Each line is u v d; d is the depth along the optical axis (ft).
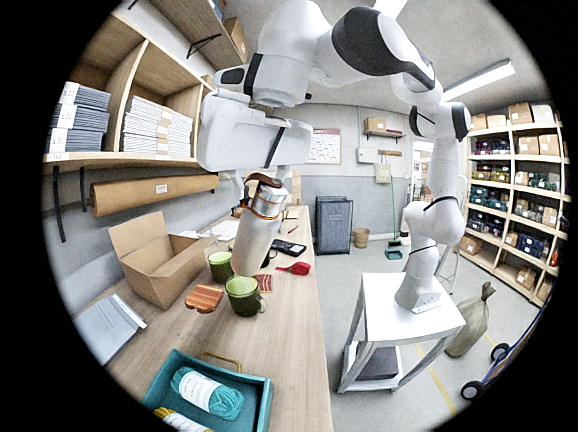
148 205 1.627
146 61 0.695
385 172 8.233
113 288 0.636
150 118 0.925
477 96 3.352
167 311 0.814
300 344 0.811
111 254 0.813
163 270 0.850
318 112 8.156
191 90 1.607
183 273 1.221
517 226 2.575
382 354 1.781
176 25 1.024
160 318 0.700
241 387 0.392
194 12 0.941
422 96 0.794
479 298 1.553
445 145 1.137
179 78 1.310
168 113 1.157
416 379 1.166
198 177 2.413
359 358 1.107
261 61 0.477
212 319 0.922
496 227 3.745
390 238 9.217
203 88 1.764
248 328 0.917
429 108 1.008
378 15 0.268
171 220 2.157
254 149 0.606
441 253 6.338
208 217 3.452
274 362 0.641
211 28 1.506
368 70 0.459
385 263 6.486
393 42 0.323
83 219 0.446
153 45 0.552
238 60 2.779
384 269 6.020
